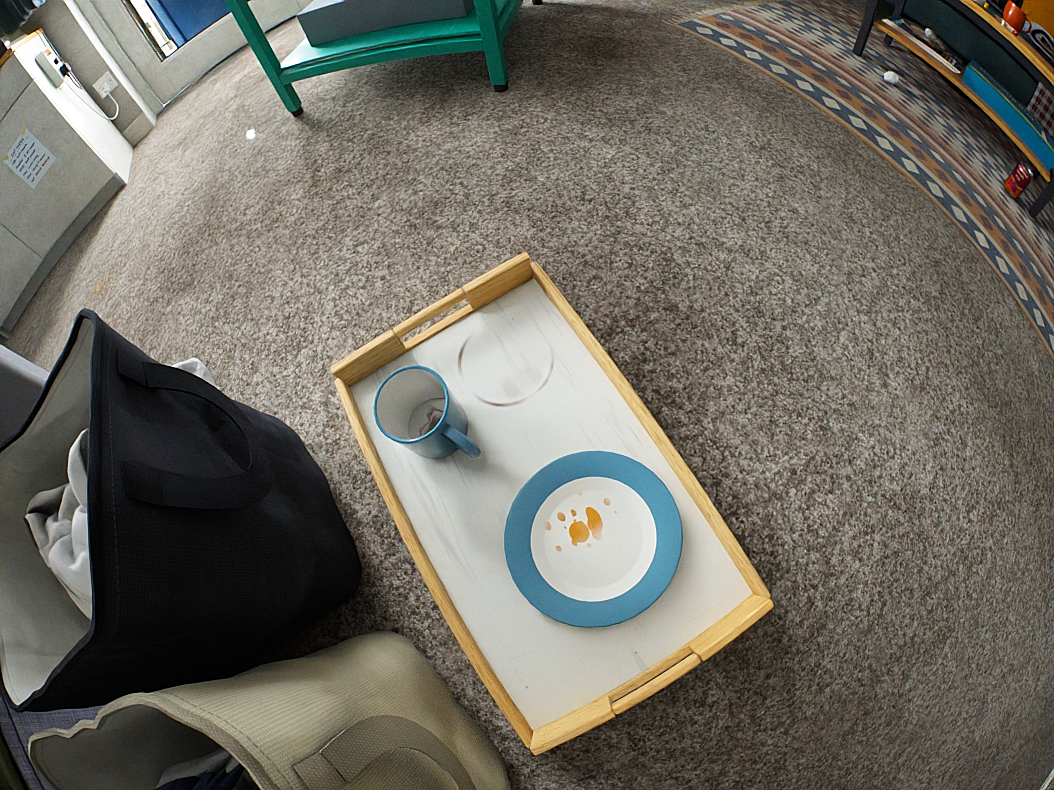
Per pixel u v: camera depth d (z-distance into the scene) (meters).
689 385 0.517
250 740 0.140
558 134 0.720
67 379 0.262
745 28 0.855
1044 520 0.305
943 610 0.330
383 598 0.466
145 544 0.176
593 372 0.511
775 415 0.485
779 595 0.403
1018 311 0.455
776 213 0.600
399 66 0.918
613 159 0.679
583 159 0.686
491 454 0.490
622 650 0.389
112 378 0.220
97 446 0.172
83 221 0.989
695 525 0.429
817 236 0.575
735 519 0.448
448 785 0.238
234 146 0.912
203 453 0.284
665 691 0.383
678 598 0.402
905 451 0.431
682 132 0.692
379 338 0.513
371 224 0.692
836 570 0.398
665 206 0.627
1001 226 0.525
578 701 0.372
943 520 0.380
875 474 0.431
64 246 0.977
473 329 0.554
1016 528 0.327
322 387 0.585
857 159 0.633
